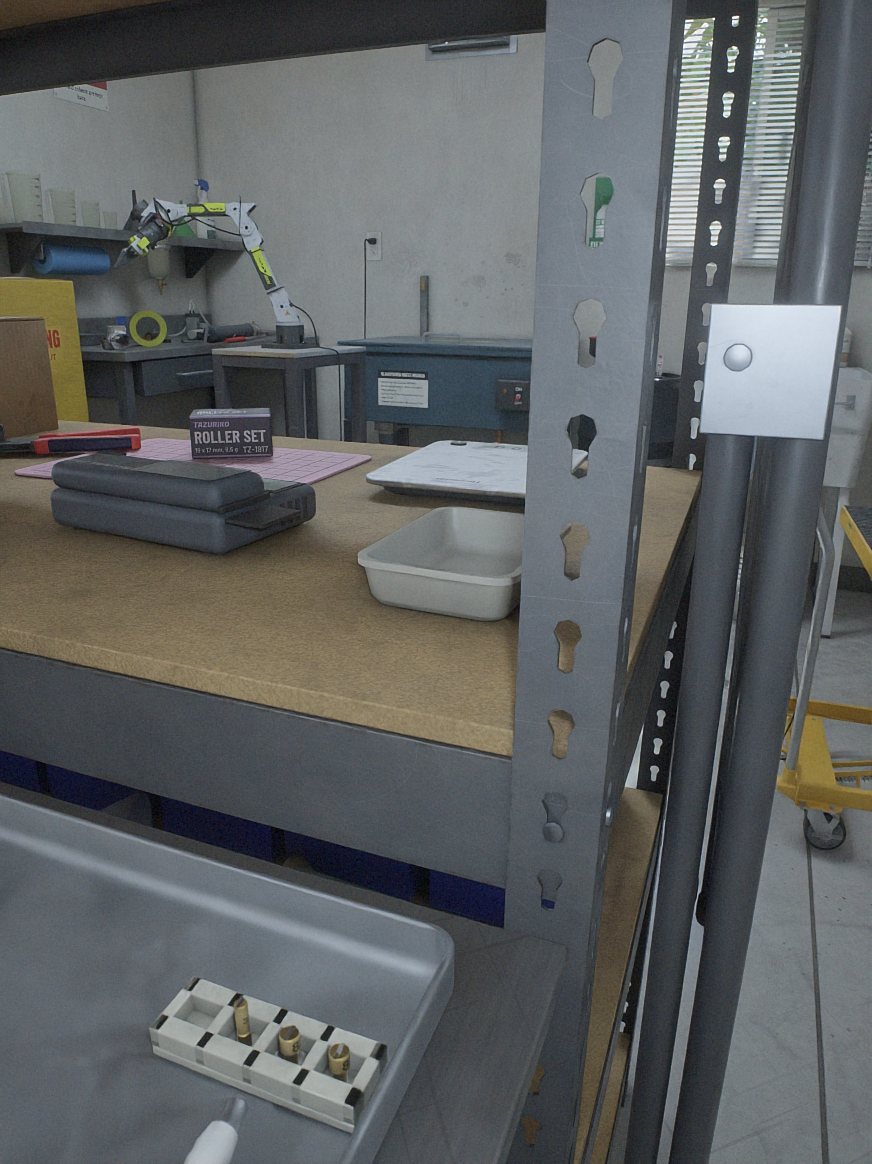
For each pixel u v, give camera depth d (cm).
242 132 349.8
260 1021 23.8
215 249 355.0
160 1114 22.1
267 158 349.4
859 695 232.2
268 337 351.5
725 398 31.6
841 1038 122.2
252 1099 22.6
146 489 55.1
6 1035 24.3
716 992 40.7
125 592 48.2
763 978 133.7
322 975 26.9
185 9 89.6
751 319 30.4
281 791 38.7
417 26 81.5
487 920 76.7
